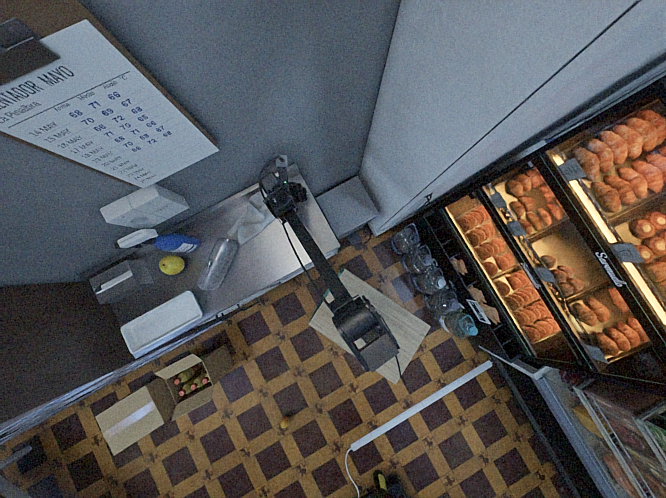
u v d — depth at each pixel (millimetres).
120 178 485
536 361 1169
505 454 1593
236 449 1574
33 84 288
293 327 1663
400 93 613
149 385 1308
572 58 282
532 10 289
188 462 1562
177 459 1563
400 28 500
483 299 1221
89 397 1596
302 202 891
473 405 1624
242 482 1553
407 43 503
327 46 476
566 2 259
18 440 1562
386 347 438
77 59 288
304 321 1668
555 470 1586
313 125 697
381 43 541
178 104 405
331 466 1571
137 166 479
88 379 714
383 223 1389
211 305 846
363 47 525
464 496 1563
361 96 687
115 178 480
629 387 859
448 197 1778
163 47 340
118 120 378
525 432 1610
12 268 601
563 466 1435
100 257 764
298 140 729
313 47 462
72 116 340
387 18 488
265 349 1644
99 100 339
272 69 460
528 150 1446
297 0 372
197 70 392
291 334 1657
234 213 883
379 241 1736
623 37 238
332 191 1278
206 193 738
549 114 496
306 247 537
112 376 1148
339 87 604
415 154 694
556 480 1581
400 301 1692
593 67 295
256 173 780
